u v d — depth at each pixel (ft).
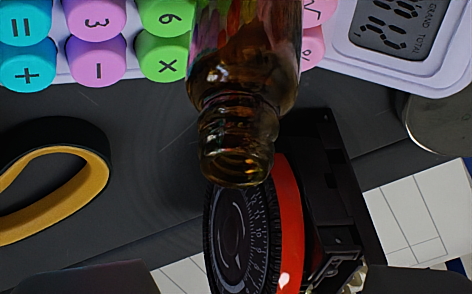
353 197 1.038
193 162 1.160
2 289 1.331
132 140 1.098
